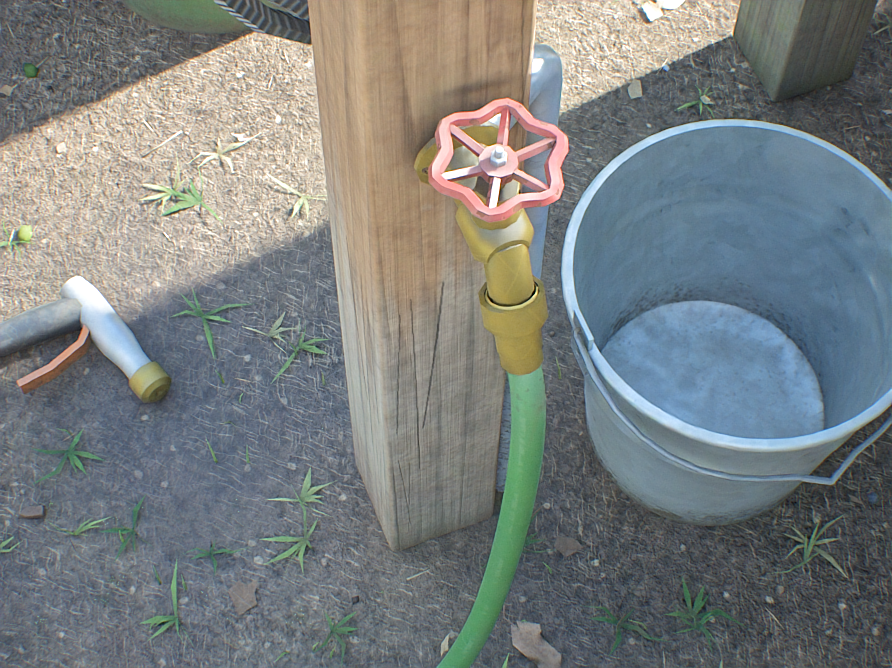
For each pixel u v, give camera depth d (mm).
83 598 1269
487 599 1005
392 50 728
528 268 777
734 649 1249
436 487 1198
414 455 1132
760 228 1290
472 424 1124
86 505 1307
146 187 1454
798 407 1334
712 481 1180
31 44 1534
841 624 1257
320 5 778
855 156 1470
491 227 758
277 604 1268
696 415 1331
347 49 748
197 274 1411
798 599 1268
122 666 1243
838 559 1284
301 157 1469
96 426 1341
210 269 1413
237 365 1368
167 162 1467
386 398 1037
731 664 1243
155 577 1278
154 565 1283
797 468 1162
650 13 1545
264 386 1359
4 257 1420
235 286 1405
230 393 1356
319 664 1245
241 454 1329
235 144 1471
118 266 1415
